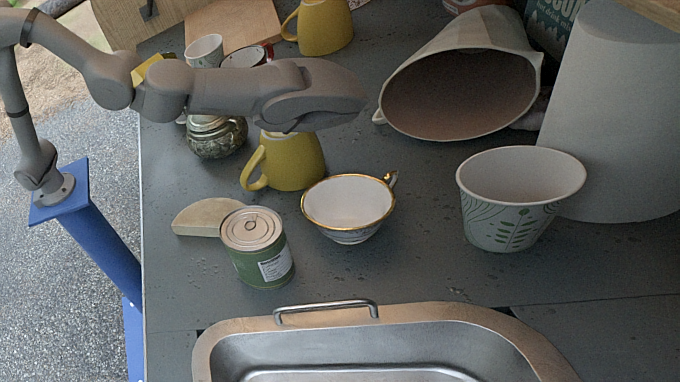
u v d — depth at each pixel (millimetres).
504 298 404
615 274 369
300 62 503
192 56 869
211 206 657
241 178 634
